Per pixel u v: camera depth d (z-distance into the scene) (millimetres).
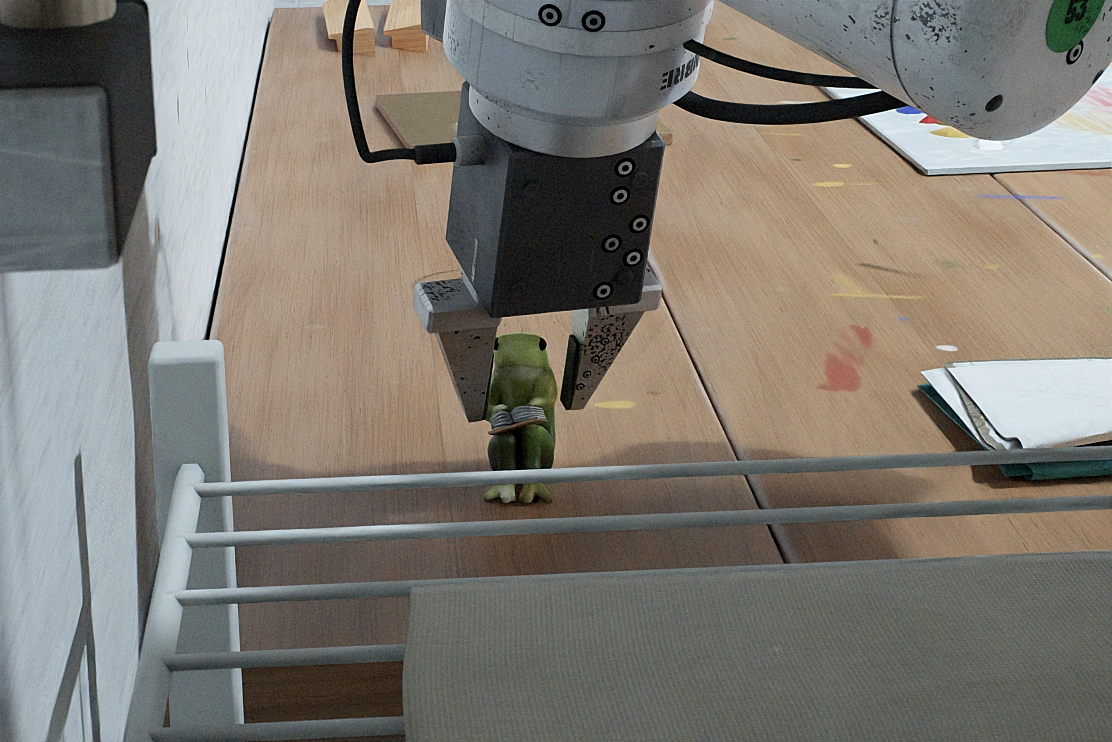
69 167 313
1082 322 1327
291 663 623
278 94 2009
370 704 928
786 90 1981
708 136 1815
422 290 1050
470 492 1090
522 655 611
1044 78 843
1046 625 623
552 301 1033
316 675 923
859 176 1677
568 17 943
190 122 1318
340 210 1612
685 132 1830
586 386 1094
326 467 1126
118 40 341
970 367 1204
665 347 1298
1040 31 827
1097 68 865
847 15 837
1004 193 1620
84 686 768
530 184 996
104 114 312
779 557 1009
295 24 2353
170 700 782
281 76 2088
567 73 958
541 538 1034
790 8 858
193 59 1360
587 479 751
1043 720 571
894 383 1230
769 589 648
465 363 1064
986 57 814
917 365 1258
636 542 1027
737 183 1665
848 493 1079
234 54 1784
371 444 1156
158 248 1093
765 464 754
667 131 1786
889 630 622
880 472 1104
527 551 1020
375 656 624
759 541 1025
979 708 577
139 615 946
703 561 1005
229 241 1540
